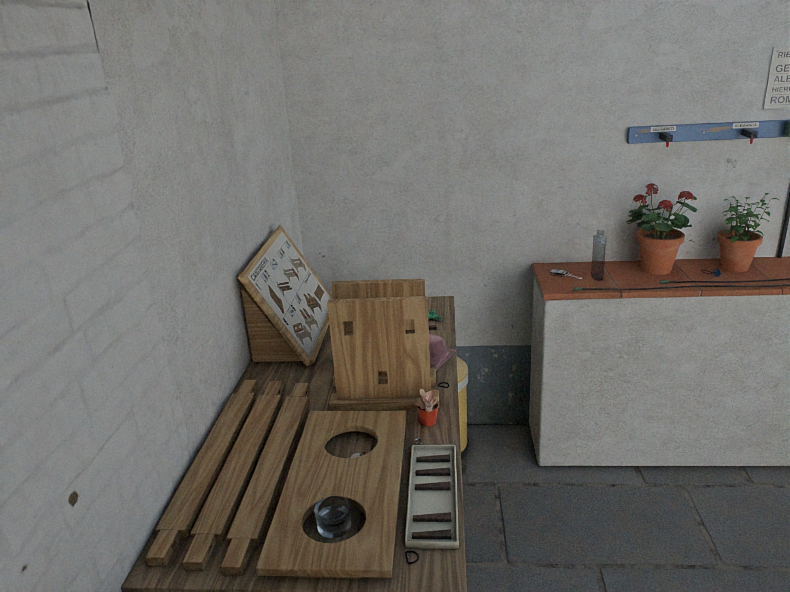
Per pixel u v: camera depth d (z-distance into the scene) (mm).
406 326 1704
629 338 2415
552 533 2328
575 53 2328
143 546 1256
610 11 2266
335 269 2733
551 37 2313
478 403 2943
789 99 2334
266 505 1316
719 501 2432
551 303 2382
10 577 880
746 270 2442
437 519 1268
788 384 2443
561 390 2525
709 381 2462
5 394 882
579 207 2552
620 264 2587
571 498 2492
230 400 1704
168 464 1376
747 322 2355
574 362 2472
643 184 2496
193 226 1548
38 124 963
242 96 1942
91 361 1096
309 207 2634
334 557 1160
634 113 2396
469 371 2881
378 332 1582
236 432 1583
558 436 2610
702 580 2101
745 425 2527
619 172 2486
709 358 2424
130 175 1242
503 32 2318
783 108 2348
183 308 1481
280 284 1989
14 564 889
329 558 1158
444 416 1618
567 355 2462
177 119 1470
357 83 2424
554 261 2650
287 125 2491
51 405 984
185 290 1495
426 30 2334
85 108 1092
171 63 1444
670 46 2297
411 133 2485
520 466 2690
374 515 1254
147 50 1328
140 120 1291
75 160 1060
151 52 1346
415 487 1358
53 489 983
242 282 1798
